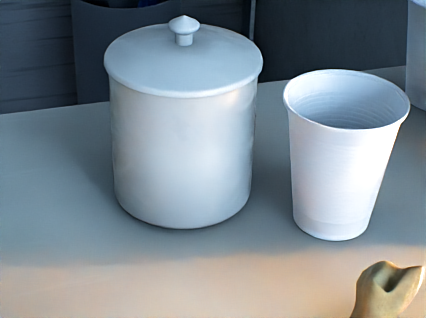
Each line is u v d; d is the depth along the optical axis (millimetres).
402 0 1123
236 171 491
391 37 1168
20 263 471
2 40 1640
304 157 468
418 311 447
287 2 1561
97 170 552
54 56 1690
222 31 503
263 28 1719
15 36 1643
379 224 510
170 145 465
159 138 464
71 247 484
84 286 457
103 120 606
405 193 539
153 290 455
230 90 452
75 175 546
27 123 599
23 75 1692
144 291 455
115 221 506
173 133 460
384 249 490
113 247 485
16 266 469
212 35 490
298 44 1531
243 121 476
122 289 455
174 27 465
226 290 457
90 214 511
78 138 584
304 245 491
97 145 577
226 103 458
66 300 447
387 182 549
